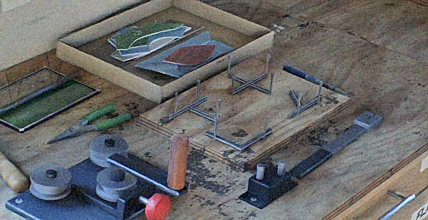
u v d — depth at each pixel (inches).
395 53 97.85
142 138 83.12
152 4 99.42
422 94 92.18
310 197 78.59
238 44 96.55
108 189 73.99
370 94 91.47
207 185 78.76
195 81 89.85
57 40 91.55
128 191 74.02
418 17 104.23
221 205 76.90
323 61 95.54
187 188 72.11
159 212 73.24
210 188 78.48
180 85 88.45
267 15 102.01
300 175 80.11
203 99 86.51
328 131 86.14
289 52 96.39
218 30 98.42
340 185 80.15
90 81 89.45
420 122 88.41
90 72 90.53
